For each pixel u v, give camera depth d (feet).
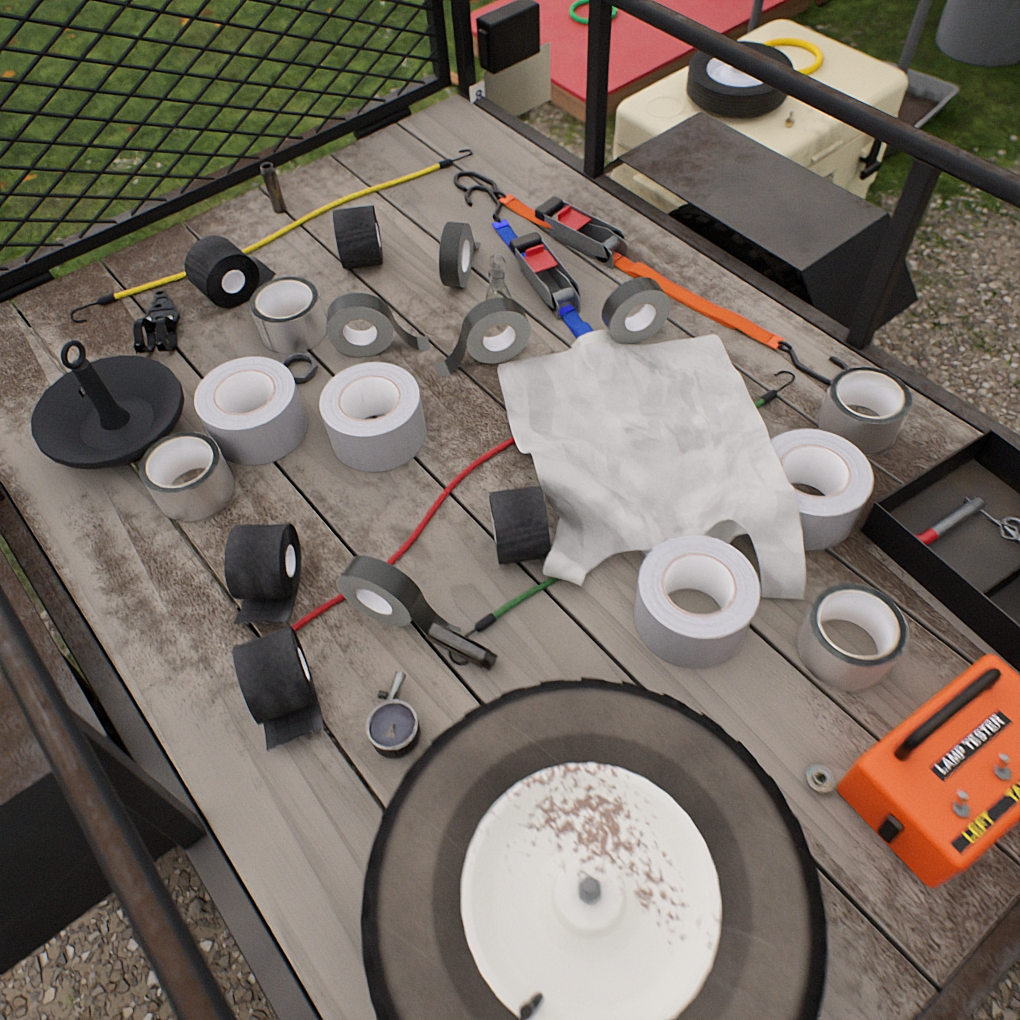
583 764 2.689
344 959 2.708
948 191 7.039
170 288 4.582
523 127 5.325
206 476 3.577
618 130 5.921
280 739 3.072
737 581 3.139
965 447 3.521
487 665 3.197
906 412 3.621
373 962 2.392
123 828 1.959
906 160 7.302
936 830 2.592
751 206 4.561
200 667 3.304
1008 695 2.823
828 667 3.072
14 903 2.934
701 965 2.365
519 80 5.632
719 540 3.244
